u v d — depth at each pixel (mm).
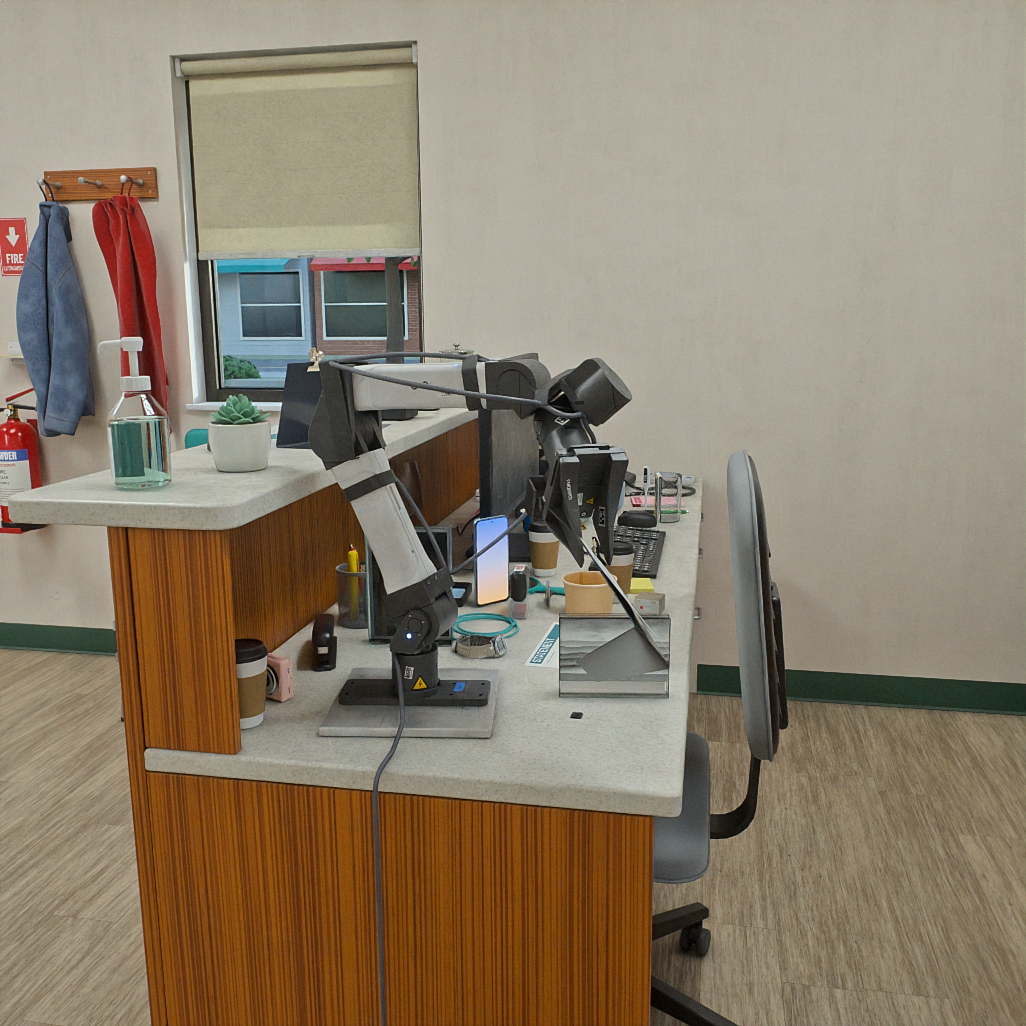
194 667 1185
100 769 2815
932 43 2838
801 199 2985
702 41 2955
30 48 3368
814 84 2918
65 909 2153
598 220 3112
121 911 2144
